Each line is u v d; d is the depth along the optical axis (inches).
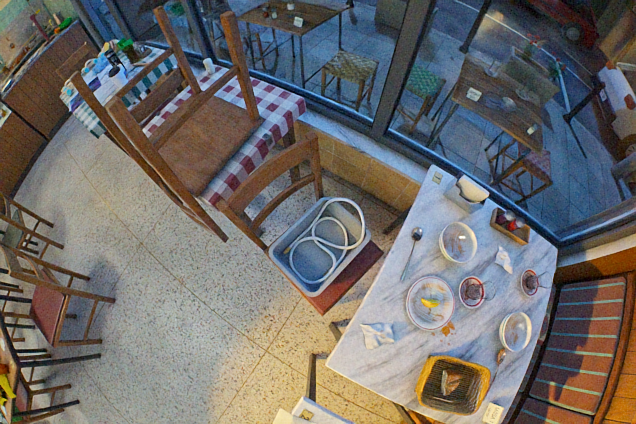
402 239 28.49
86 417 35.99
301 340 50.00
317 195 43.08
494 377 21.30
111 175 65.46
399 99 34.75
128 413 39.49
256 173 27.38
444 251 25.76
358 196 63.06
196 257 56.47
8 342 19.04
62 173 66.35
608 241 24.07
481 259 27.48
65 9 52.50
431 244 28.26
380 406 44.11
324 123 46.95
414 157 42.89
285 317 51.86
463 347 23.52
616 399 11.00
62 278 51.73
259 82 38.47
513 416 28.73
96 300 44.19
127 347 46.69
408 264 26.93
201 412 42.30
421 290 25.95
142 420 39.35
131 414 39.53
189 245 57.56
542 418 21.11
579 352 22.76
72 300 49.59
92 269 53.71
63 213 60.04
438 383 22.07
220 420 41.90
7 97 41.19
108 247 56.46
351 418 43.12
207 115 33.16
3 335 18.72
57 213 59.98
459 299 25.70
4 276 48.35
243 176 33.61
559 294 36.84
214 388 44.93
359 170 56.44
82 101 39.68
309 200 62.49
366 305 25.65
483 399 20.63
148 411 40.68
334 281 37.73
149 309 50.98
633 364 11.56
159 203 61.79
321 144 56.12
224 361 47.56
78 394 38.58
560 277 37.06
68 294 35.29
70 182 64.72
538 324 23.82
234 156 32.63
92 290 51.43
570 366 22.89
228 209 25.84
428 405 19.10
